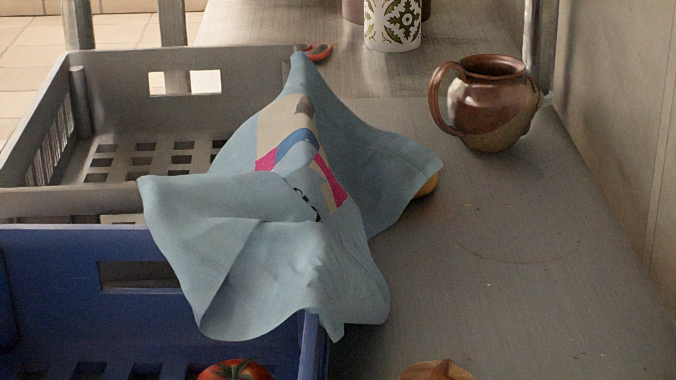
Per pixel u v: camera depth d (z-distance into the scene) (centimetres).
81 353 88.0
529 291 98.0
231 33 189.0
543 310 95.0
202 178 91.6
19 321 88.8
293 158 97.3
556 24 147.2
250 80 128.7
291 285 78.3
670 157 107.7
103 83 127.9
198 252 82.1
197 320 80.1
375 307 87.5
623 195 125.4
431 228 109.7
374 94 159.6
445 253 104.8
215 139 129.2
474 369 87.0
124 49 126.5
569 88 152.3
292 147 99.7
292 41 184.1
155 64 127.1
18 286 87.2
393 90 161.0
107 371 85.6
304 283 76.2
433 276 100.8
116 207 92.2
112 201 91.9
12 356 87.7
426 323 93.4
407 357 88.8
